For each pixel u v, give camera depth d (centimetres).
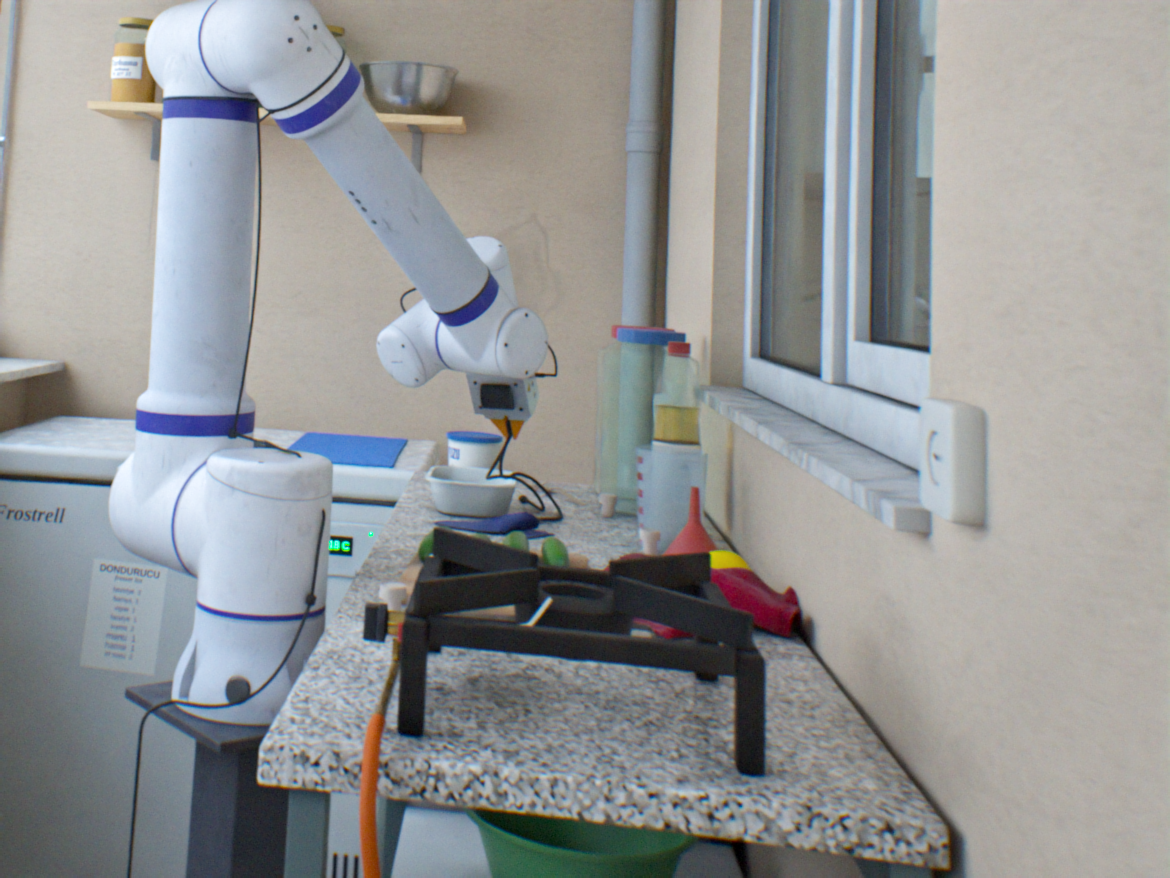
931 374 121.8
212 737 164.6
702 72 289.8
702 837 208.6
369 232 359.2
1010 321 103.1
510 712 129.8
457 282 200.7
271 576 172.7
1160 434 79.6
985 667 107.0
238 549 173.4
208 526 176.9
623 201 352.9
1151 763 80.4
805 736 129.8
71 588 292.8
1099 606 87.1
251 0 184.0
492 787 115.0
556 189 355.0
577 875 174.0
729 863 201.3
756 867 200.4
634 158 344.9
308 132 187.9
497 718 127.8
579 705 133.4
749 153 261.5
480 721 126.7
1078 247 91.5
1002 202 105.7
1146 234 82.0
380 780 116.0
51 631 292.4
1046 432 95.8
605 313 350.7
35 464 295.6
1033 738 97.5
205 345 189.9
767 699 140.3
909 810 113.8
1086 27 91.8
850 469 144.8
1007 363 103.5
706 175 275.8
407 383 218.1
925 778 121.6
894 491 130.5
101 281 365.6
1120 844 84.3
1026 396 99.6
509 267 225.4
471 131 358.8
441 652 148.3
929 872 112.0
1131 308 83.6
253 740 165.3
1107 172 87.6
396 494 286.8
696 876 196.0
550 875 175.0
